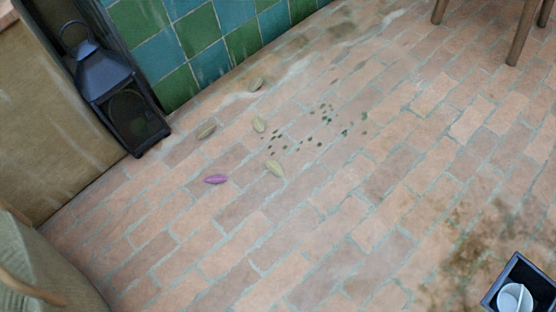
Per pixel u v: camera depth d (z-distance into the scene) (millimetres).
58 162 630
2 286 547
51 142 594
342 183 649
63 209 699
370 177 647
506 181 603
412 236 578
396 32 848
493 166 623
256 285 571
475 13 860
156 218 660
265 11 802
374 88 759
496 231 558
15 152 549
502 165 621
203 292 575
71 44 945
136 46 629
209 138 745
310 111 747
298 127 729
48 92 536
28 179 599
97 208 690
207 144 737
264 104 775
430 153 656
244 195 662
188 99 808
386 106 729
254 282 574
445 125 685
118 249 635
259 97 787
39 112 544
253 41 838
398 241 577
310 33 883
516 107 685
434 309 510
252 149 715
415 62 786
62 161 636
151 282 594
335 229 604
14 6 431
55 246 654
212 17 711
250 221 633
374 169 655
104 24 656
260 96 789
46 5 824
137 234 647
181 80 759
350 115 728
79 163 669
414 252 563
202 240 625
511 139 647
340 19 900
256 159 701
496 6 869
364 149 681
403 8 898
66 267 471
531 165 611
